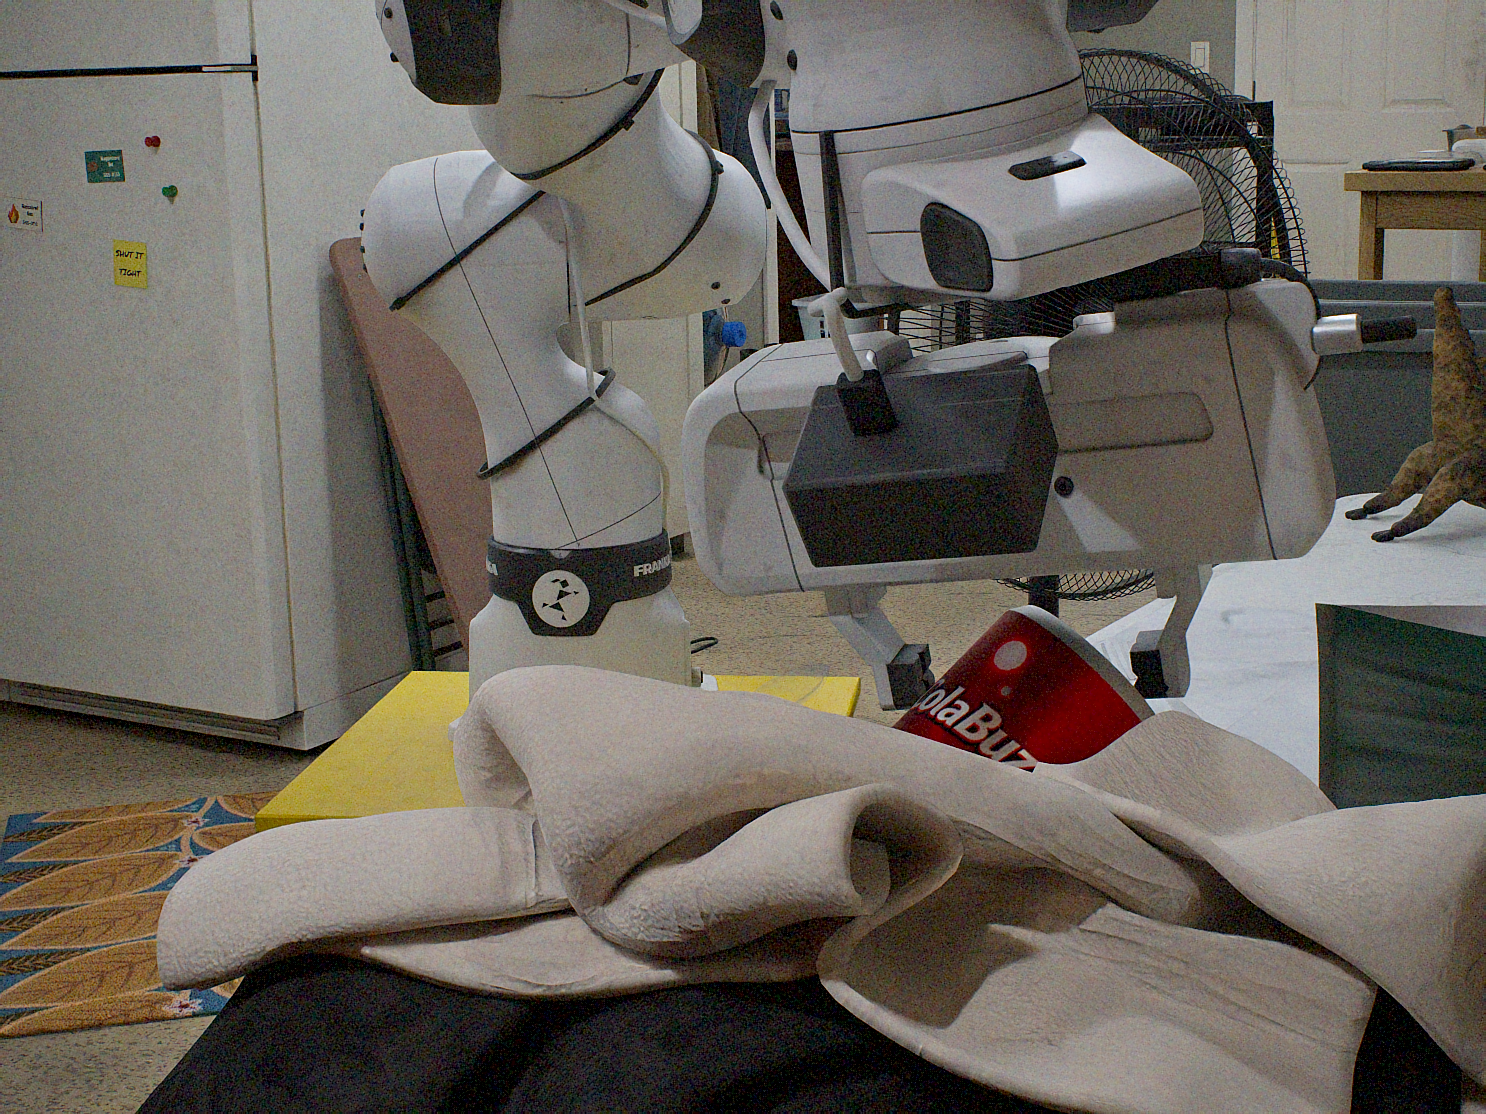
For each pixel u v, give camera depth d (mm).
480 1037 472
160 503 3770
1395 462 2213
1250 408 641
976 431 603
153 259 3672
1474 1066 465
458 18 1037
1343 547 1842
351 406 3851
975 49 618
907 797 456
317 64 3702
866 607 714
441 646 4130
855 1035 459
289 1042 485
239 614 3727
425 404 3806
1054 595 3270
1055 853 471
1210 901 493
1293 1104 444
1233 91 8117
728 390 688
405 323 3821
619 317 1405
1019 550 607
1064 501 670
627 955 483
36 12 3699
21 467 3926
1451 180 5118
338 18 3738
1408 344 2172
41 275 3810
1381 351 2196
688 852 488
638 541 1415
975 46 618
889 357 702
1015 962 477
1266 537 652
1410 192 5208
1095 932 480
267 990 505
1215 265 644
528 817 518
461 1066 467
